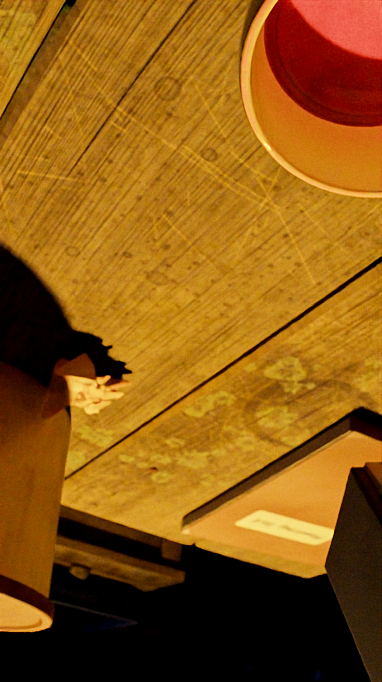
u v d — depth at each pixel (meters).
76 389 0.293
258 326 0.273
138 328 0.282
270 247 0.233
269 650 3.932
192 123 0.191
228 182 0.210
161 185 0.213
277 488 0.386
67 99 0.187
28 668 2.660
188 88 0.181
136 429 0.373
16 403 0.305
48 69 0.178
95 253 0.244
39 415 0.316
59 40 0.171
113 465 0.407
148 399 0.333
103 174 0.211
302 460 0.354
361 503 0.069
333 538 0.078
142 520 0.491
